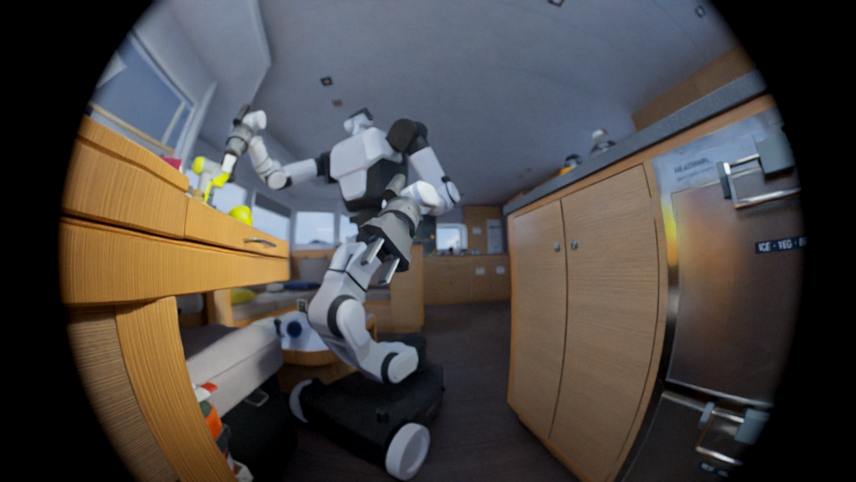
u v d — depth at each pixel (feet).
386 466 1.425
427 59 3.542
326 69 3.412
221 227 0.714
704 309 0.491
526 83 4.072
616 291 1.179
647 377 0.807
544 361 1.944
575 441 1.241
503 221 15.647
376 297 7.463
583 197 1.482
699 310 0.523
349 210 2.726
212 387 0.642
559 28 2.235
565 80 3.660
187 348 0.960
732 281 0.332
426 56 3.448
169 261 0.365
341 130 5.971
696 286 0.560
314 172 2.755
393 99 4.849
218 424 0.557
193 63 1.228
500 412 2.696
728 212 0.349
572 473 1.210
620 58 2.338
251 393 1.301
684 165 0.590
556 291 1.858
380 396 2.490
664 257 0.805
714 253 0.453
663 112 2.861
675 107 2.393
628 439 0.747
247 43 1.669
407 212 1.453
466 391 3.445
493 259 13.566
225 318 2.685
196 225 0.520
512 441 2.008
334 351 2.256
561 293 1.786
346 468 1.566
